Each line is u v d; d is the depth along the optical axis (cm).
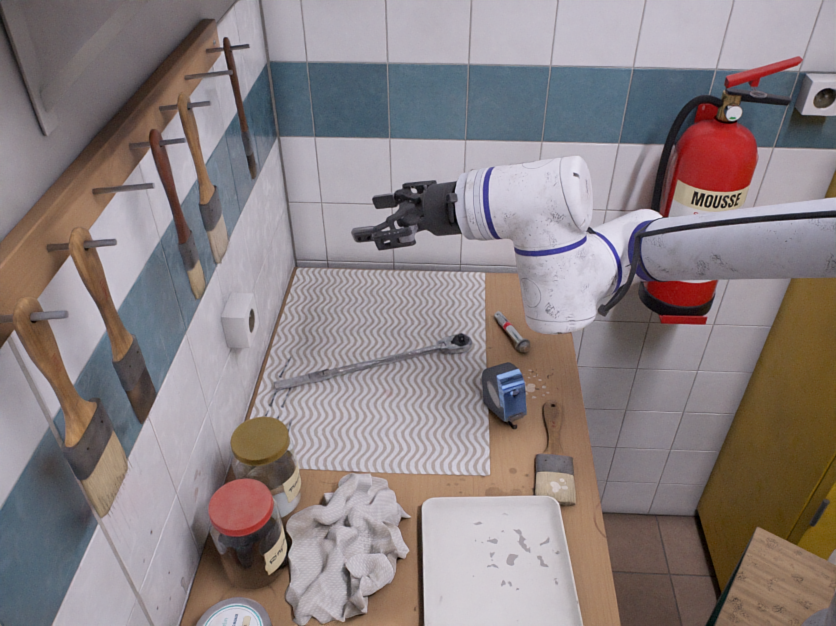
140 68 79.7
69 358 66.5
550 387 130.9
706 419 187.6
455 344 137.3
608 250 98.8
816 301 146.0
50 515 64.0
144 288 82.4
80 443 57.6
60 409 65.3
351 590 99.7
